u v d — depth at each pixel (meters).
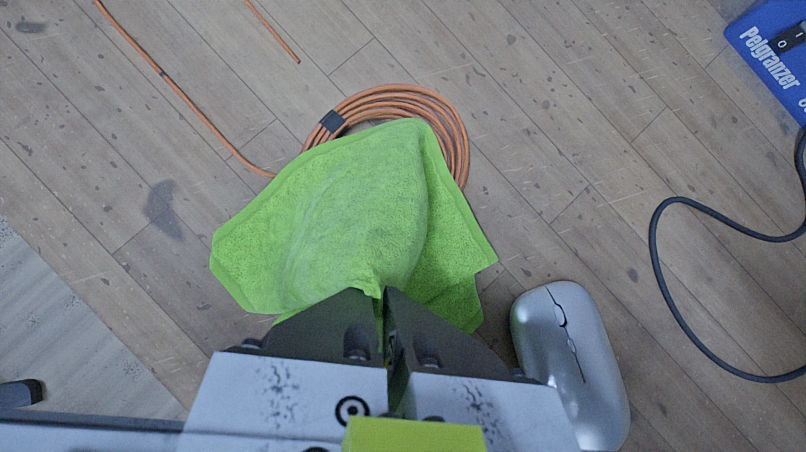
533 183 0.276
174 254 0.245
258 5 0.265
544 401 0.111
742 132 0.299
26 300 0.285
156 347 0.239
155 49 0.254
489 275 0.267
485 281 0.266
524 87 0.282
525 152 0.277
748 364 0.283
